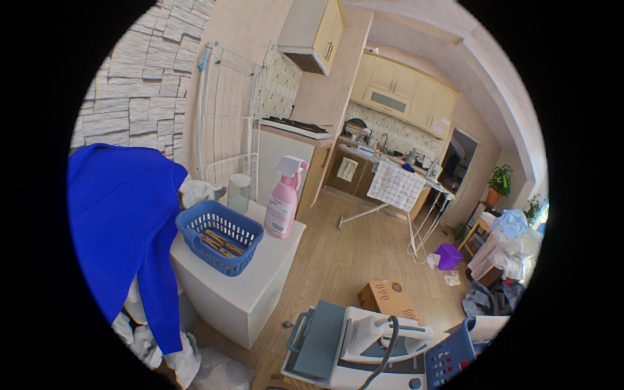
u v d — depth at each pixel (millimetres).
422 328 213
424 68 1919
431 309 932
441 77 1856
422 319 845
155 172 327
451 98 1729
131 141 402
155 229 271
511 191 1402
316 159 1236
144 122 431
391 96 2100
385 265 1424
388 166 1386
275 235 485
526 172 993
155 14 204
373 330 222
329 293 1037
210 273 303
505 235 967
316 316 364
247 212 555
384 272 1331
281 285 647
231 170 1212
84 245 112
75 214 113
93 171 168
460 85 1708
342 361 241
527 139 795
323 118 1708
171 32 313
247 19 593
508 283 656
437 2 564
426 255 1694
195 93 622
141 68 300
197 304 427
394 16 1021
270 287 393
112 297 143
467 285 1200
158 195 319
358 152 1460
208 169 962
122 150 261
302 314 377
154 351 205
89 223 135
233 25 551
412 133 2436
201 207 377
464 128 2000
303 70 1479
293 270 1164
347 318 373
